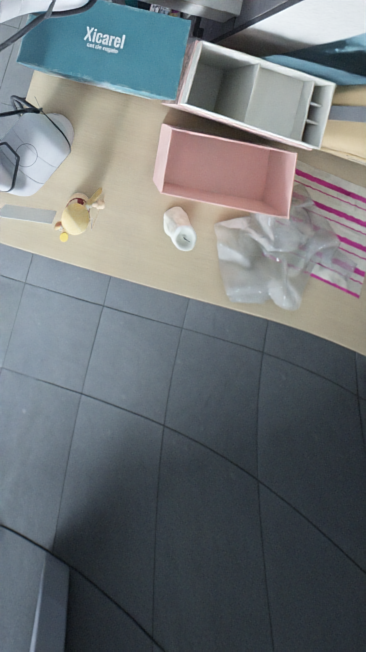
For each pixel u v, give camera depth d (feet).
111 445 4.879
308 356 5.013
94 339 5.056
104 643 4.741
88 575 4.775
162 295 5.130
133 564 4.781
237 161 3.019
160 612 4.756
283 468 4.872
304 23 2.106
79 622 4.752
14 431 4.904
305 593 4.788
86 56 2.057
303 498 4.851
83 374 4.984
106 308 5.107
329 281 2.887
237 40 2.900
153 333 5.057
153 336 5.051
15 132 2.061
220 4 2.718
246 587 4.778
